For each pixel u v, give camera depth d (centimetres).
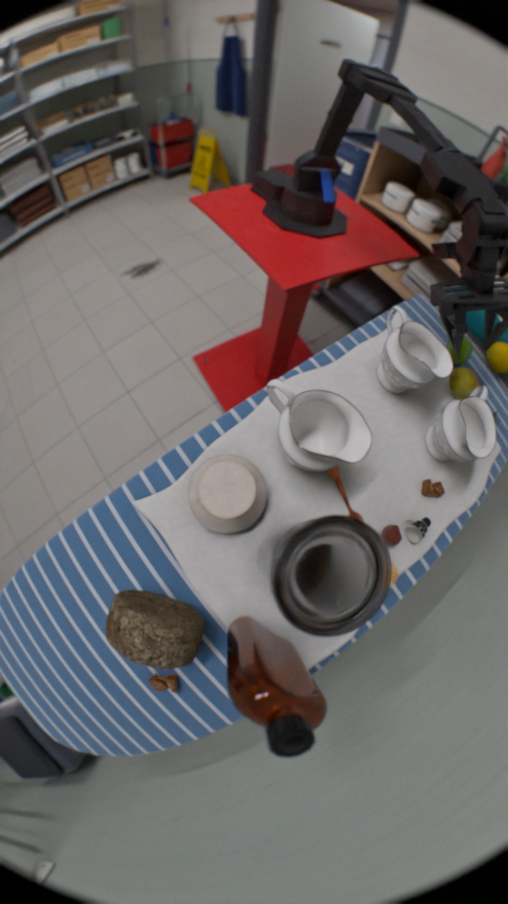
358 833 9.0
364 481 39.6
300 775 23.1
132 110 135.3
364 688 35.4
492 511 51.6
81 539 36.1
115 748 26.9
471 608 33.9
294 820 14.6
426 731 19.3
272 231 55.3
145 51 70.6
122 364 141.1
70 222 179.6
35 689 28.7
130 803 24.3
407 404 43.2
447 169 17.5
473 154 54.1
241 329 148.6
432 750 15.9
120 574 35.2
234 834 14.2
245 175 174.6
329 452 37.7
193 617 29.2
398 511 38.6
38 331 146.7
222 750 36.7
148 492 38.3
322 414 37.7
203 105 130.6
